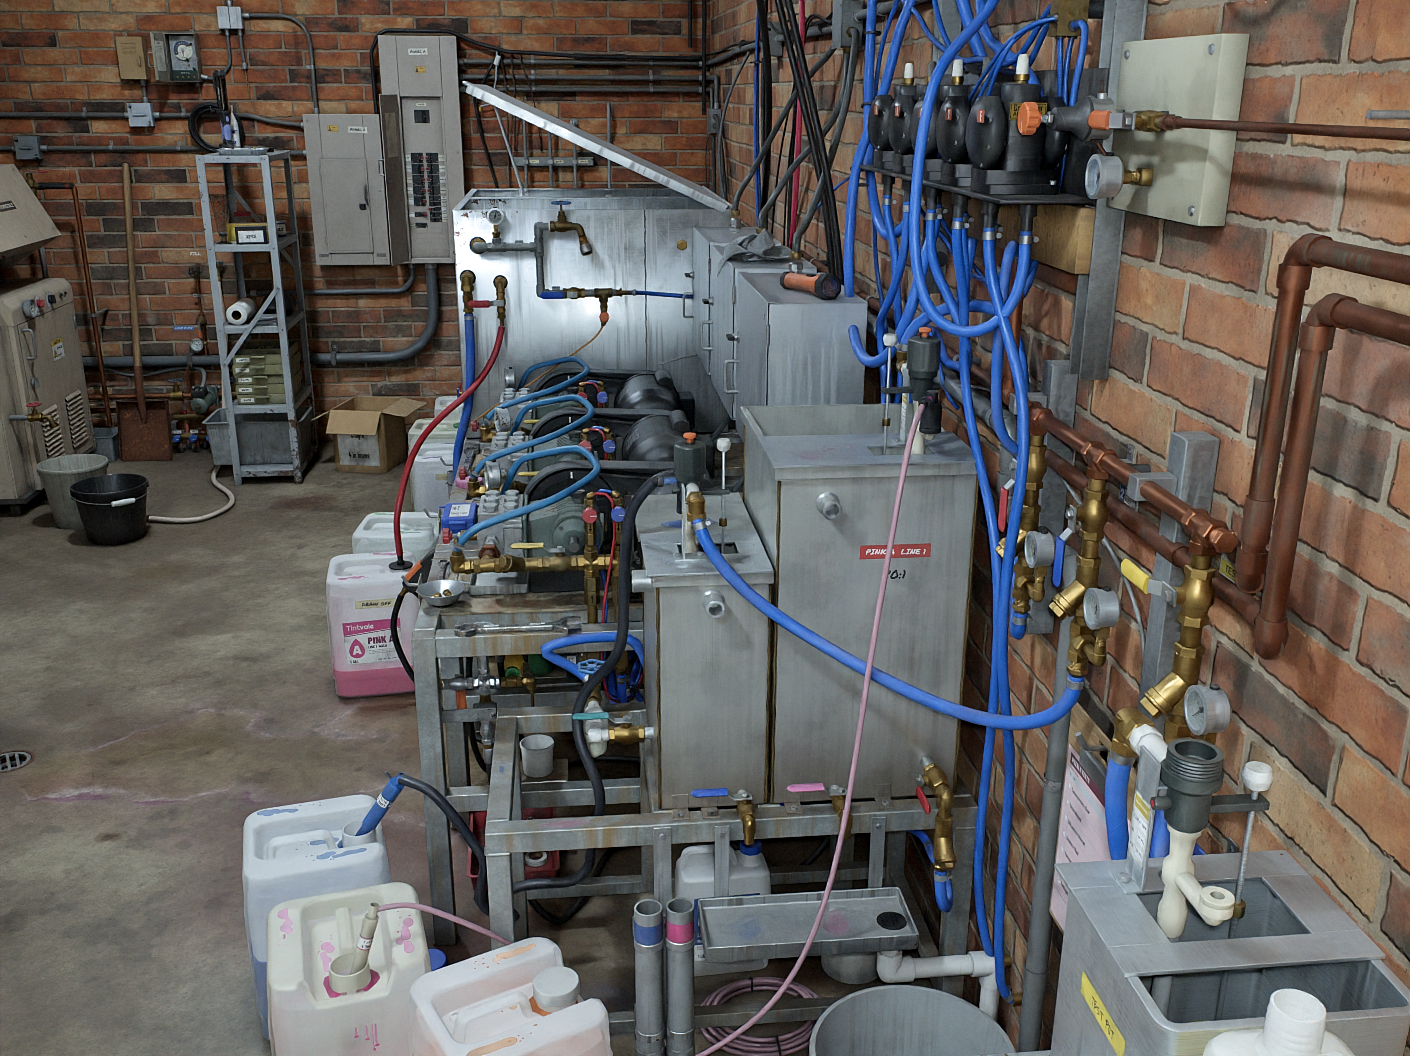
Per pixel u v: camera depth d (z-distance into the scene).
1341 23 1.208
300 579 4.802
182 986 2.621
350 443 6.105
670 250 3.834
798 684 2.162
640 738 2.326
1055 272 1.933
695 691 2.146
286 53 6.073
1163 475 1.480
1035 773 2.085
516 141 6.312
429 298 6.442
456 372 6.647
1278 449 1.204
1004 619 1.837
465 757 3.123
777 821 2.192
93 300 6.146
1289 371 1.180
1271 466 1.208
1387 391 1.157
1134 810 1.102
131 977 2.647
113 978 2.644
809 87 2.845
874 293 3.074
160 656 4.145
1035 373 2.029
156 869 3.014
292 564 4.953
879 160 2.323
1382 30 1.148
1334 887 1.263
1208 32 1.455
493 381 3.903
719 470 3.676
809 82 2.844
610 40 6.209
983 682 2.339
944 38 2.186
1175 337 1.558
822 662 2.154
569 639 2.502
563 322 3.868
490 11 6.110
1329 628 1.258
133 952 2.724
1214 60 1.383
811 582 2.105
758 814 2.201
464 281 3.743
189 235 6.288
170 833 3.160
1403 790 1.152
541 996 2.048
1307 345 1.123
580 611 2.674
